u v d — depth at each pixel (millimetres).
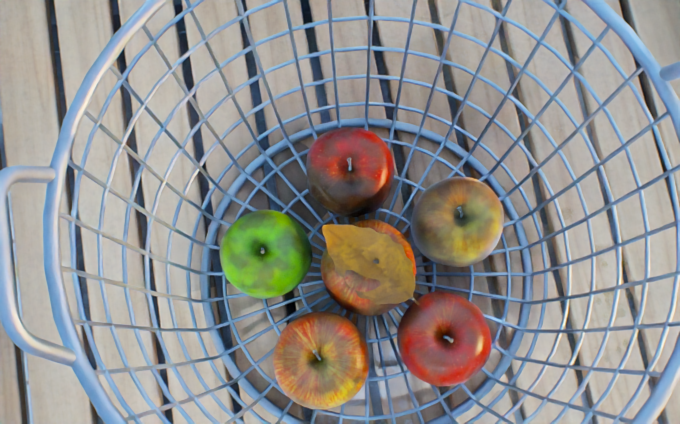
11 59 823
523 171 800
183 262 783
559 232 731
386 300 703
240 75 820
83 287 913
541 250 765
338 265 712
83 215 792
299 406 757
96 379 528
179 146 699
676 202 577
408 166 802
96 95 815
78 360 528
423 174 791
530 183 798
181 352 766
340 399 706
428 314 706
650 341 769
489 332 720
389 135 809
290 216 792
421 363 701
